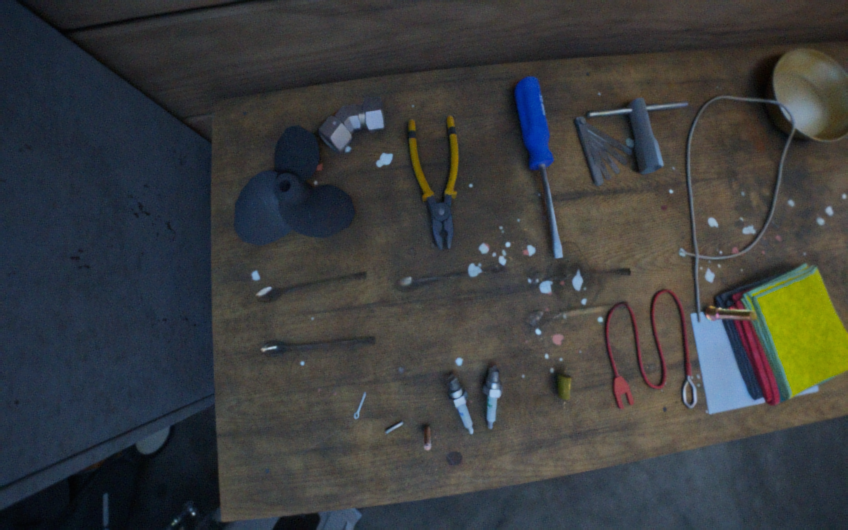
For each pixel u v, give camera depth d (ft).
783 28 1.183
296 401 1.013
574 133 1.159
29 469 0.642
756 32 1.193
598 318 1.059
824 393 1.027
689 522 3.563
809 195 1.135
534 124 1.049
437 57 1.170
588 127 1.149
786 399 0.956
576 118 1.149
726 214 1.120
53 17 0.783
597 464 0.992
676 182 1.136
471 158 1.139
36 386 0.676
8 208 0.659
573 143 1.153
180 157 1.236
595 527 3.555
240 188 1.116
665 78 1.200
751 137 1.168
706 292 1.077
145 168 1.056
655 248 1.098
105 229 0.889
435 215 1.065
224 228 1.094
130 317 0.942
